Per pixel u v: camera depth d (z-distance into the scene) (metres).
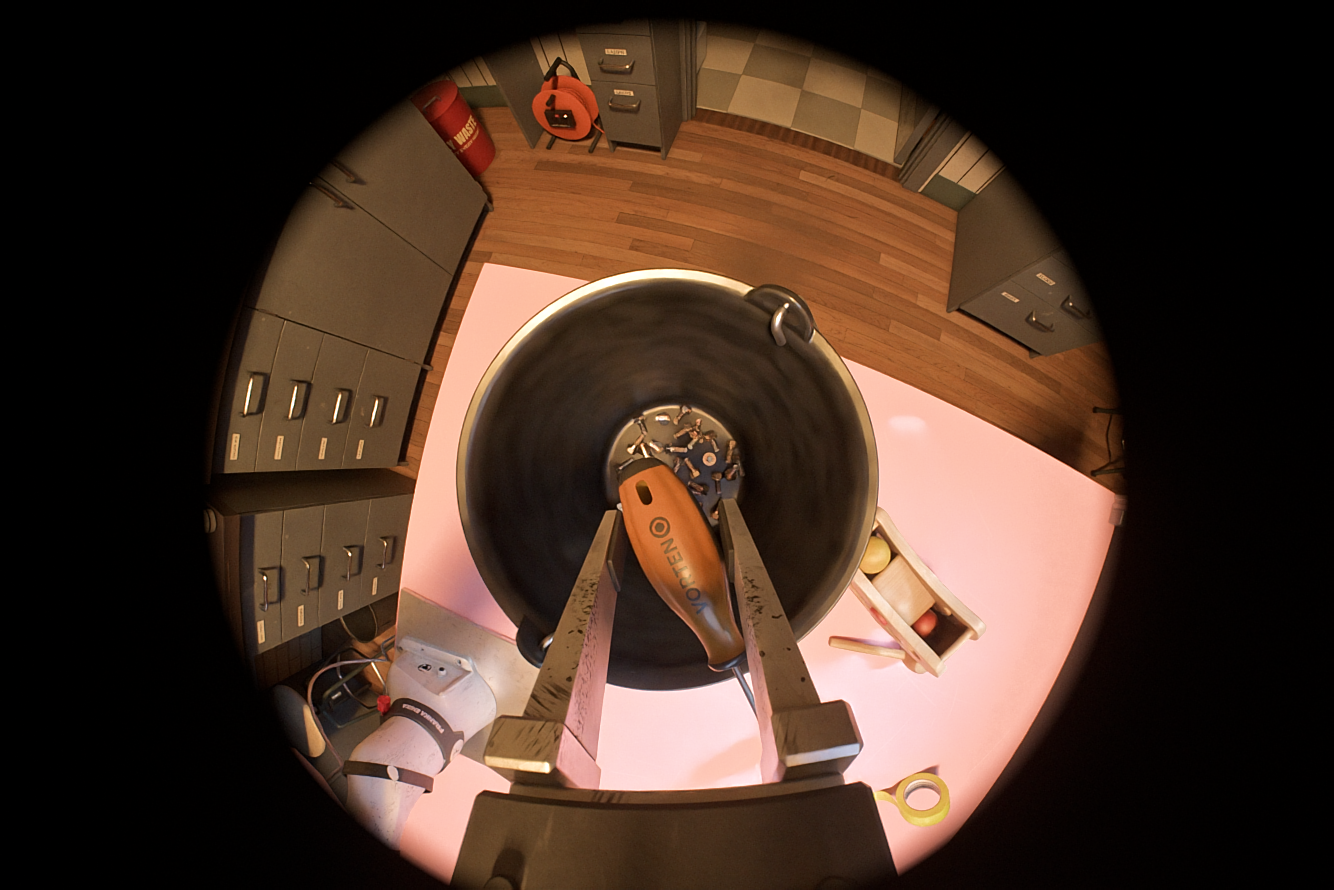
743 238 1.252
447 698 0.449
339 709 1.278
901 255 1.206
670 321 0.277
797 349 0.235
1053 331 0.895
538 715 0.070
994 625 0.475
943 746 0.491
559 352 0.273
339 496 0.923
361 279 0.857
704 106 1.222
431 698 0.439
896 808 0.503
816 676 0.501
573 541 0.368
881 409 0.474
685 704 0.518
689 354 0.335
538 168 1.290
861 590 0.392
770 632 0.085
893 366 1.238
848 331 1.245
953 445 0.468
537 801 0.051
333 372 0.883
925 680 0.488
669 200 1.262
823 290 1.242
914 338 1.224
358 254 0.808
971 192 1.032
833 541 0.250
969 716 0.485
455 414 0.519
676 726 0.521
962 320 1.201
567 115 1.072
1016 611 0.470
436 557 0.534
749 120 1.211
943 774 0.493
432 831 0.586
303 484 0.881
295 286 0.661
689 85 1.043
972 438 0.465
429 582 0.538
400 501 1.167
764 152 1.220
